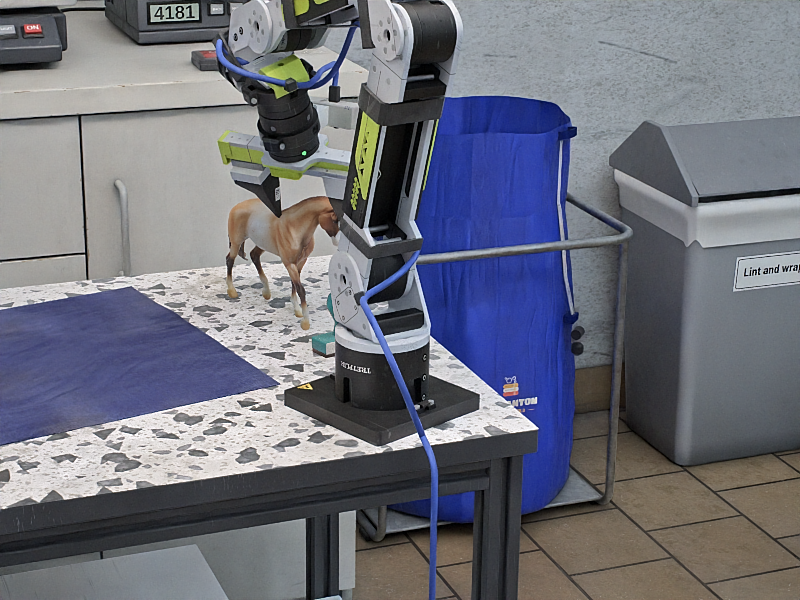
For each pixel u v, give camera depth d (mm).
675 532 2940
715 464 3218
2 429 1587
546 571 2796
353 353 1599
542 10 3142
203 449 1554
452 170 2715
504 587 1673
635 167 3150
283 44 1672
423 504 2890
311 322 1892
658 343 3196
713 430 3192
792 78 3392
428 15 1465
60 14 2295
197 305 1942
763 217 3043
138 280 2027
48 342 1811
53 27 2256
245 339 1836
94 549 1485
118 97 2164
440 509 2882
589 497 3011
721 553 2867
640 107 3284
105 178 2203
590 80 3225
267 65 1722
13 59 2219
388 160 1585
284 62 1694
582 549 2874
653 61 3263
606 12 3192
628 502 3053
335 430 1600
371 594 2713
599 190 3309
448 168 2716
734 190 2998
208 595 1943
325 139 1781
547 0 3139
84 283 2013
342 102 1810
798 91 3407
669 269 3107
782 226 3067
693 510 3025
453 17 1477
